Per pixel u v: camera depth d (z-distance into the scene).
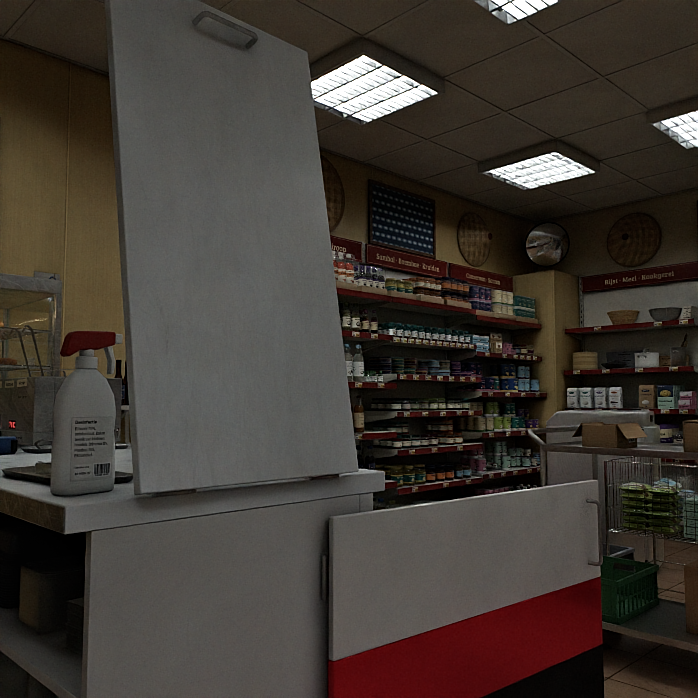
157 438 1.023
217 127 1.246
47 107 3.349
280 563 1.187
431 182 5.334
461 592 1.451
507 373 5.584
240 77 1.315
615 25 3.110
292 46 1.443
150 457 1.008
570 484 1.743
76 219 3.419
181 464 1.041
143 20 1.184
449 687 1.411
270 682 1.159
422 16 3.032
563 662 1.678
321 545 1.255
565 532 1.716
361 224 4.864
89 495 1.033
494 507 1.539
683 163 4.919
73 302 3.386
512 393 5.417
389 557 1.322
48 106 3.353
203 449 1.073
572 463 4.293
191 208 1.163
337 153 4.699
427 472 4.709
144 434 1.010
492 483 5.740
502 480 5.847
